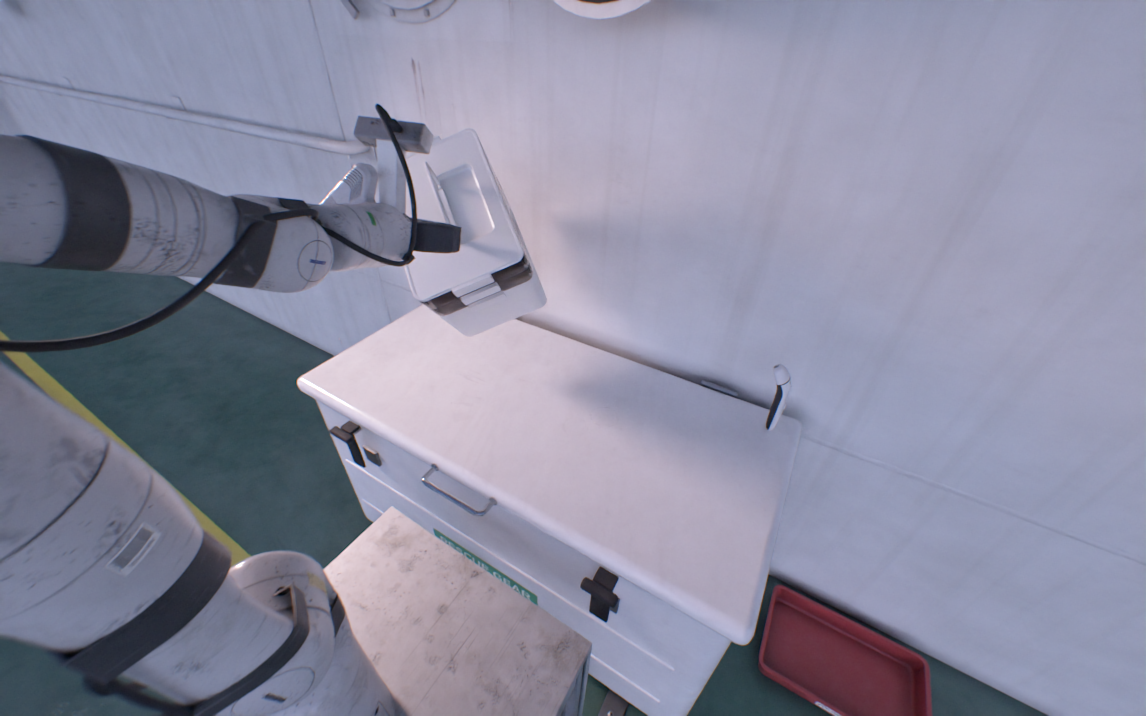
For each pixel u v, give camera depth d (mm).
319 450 1622
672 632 719
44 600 210
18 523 194
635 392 991
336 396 969
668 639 737
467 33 920
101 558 222
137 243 268
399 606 660
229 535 1353
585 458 840
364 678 465
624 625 796
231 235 322
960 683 1072
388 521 770
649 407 953
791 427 911
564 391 990
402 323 1202
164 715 295
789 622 1173
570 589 837
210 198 313
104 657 240
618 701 1030
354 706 451
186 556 262
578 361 1078
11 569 196
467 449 854
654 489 786
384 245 503
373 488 1148
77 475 213
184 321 2290
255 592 355
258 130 1346
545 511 748
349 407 945
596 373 1042
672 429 902
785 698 1044
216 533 1356
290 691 344
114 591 230
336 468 1558
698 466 828
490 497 786
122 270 280
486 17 882
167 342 2142
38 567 203
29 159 227
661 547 700
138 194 264
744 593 645
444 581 690
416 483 973
